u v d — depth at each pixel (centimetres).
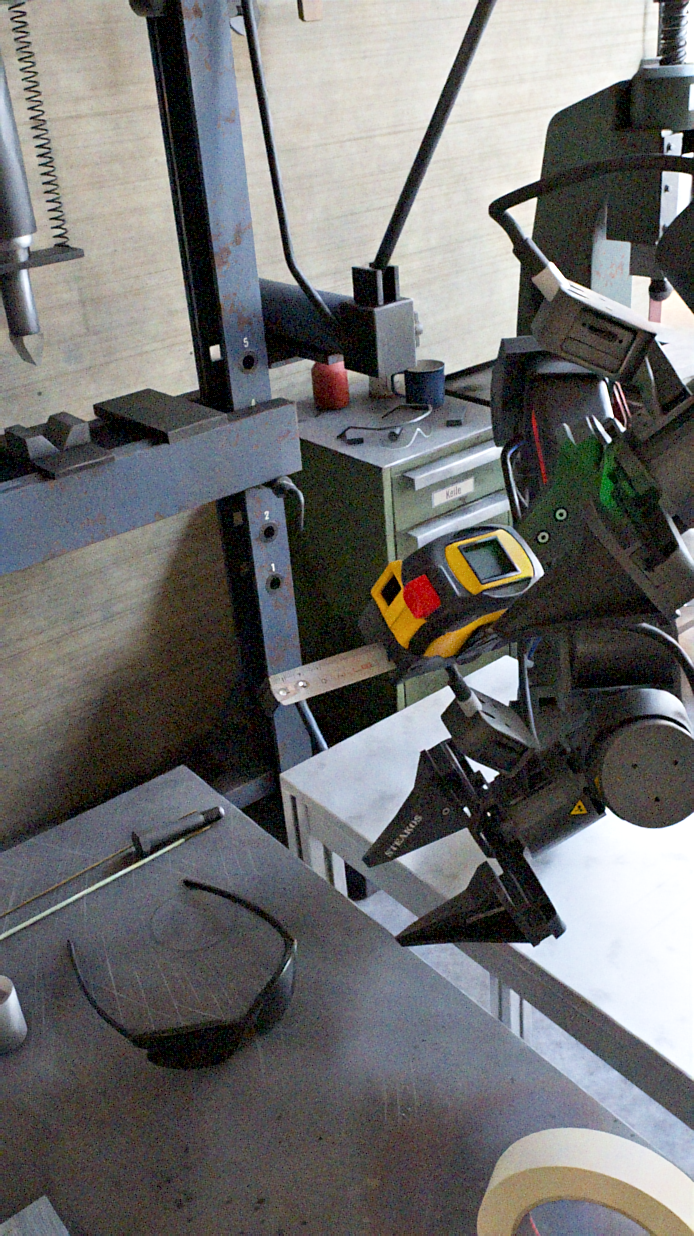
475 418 218.6
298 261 227.8
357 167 229.1
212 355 222.5
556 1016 87.3
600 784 64.4
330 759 112.1
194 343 185.4
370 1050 72.7
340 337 169.2
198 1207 64.0
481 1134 66.7
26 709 223.0
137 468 169.8
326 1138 67.3
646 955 86.3
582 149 217.9
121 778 243.6
